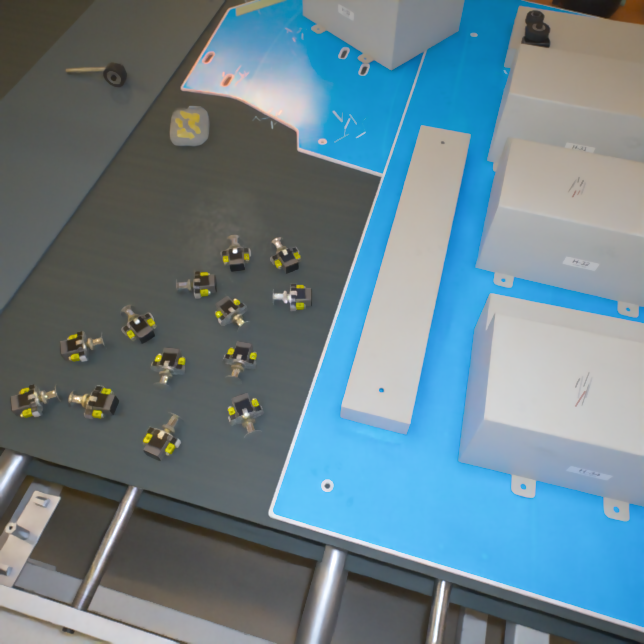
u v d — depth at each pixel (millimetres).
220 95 1233
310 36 1346
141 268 980
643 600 701
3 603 702
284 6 1413
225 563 1523
